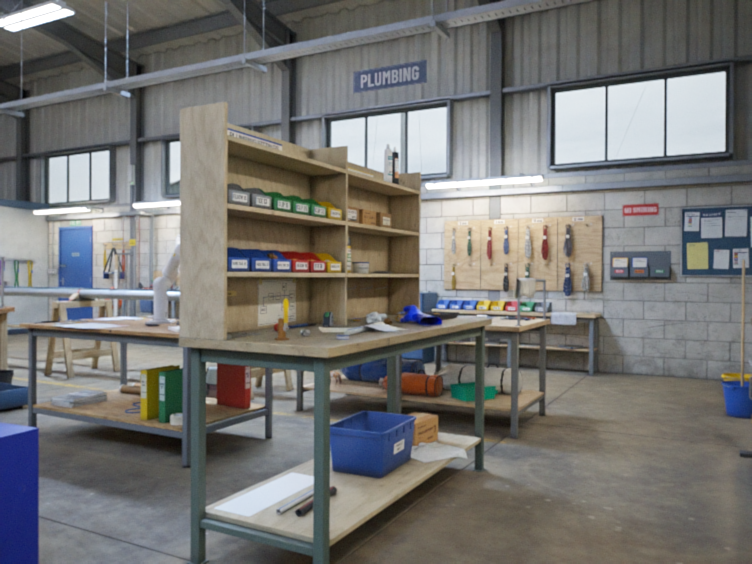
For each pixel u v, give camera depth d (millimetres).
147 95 11574
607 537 2781
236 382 4382
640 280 7461
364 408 5472
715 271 7082
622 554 2611
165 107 11362
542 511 3087
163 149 11187
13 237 11955
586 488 3428
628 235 7522
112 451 4090
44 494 3281
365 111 9237
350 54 9552
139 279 11394
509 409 4535
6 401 5221
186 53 11119
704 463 3900
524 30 8309
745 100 7129
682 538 2774
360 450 2977
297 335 2605
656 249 7378
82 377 7024
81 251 12129
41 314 12467
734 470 3760
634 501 3231
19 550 1696
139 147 11581
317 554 2221
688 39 7394
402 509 3104
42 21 7972
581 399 5931
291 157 2756
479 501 3221
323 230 3227
